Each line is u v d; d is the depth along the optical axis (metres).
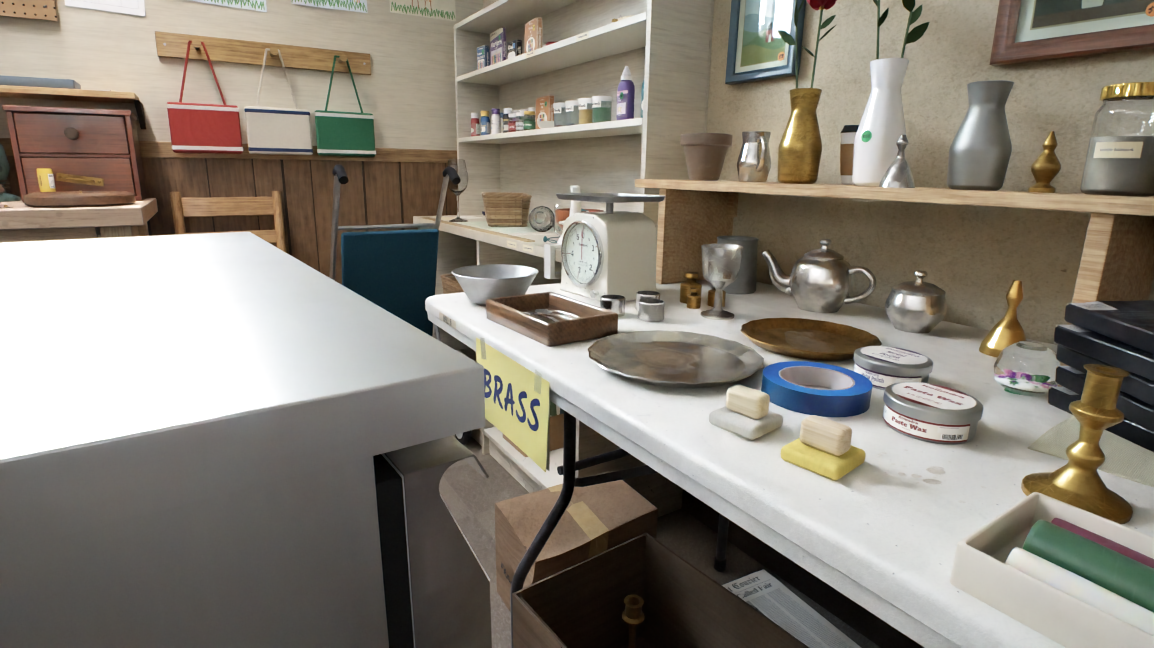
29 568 0.230
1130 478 0.491
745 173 1.203
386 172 2.481
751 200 1.424
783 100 1.313
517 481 1.923
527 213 2.021
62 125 1.717
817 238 1.281
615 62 1.799
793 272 1.111
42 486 0.228
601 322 0.894
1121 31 0.797
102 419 0.256
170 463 0.253
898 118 0.939
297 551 0.295
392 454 0.346
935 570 0.374
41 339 0.372
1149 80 0.796
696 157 1.272
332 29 2.259
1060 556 0.349
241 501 0.274
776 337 0.906
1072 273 0.900
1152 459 0.527
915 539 0.407
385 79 2.402
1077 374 0.621
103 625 0.250
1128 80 0.815
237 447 0.269
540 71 2.117
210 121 2.062
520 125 2.085
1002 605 0.336
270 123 2.164
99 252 0.757
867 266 1.190
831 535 0.414
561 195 1.177
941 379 0.739
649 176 1.454
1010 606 0.332
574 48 1.715
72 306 0.462
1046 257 0.927
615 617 1.213
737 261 1.006
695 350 0.830
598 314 0.943
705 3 1.435
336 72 2.299
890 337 0.933
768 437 0.566
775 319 0.972
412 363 0.341
